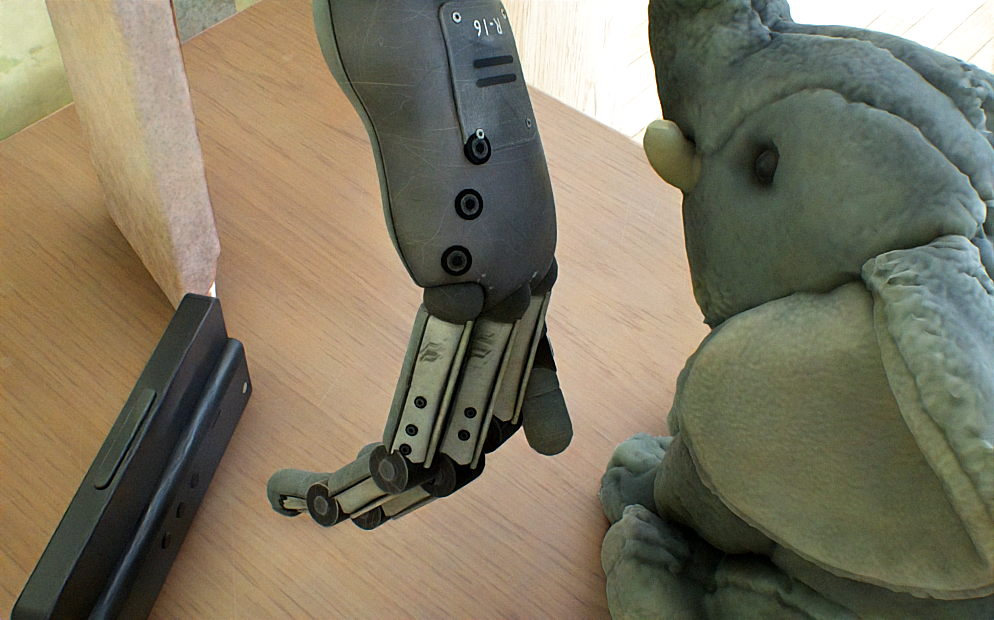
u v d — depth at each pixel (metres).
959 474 0.284
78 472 0.501
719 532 0.402
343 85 0.321
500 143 0.330
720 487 0.359
